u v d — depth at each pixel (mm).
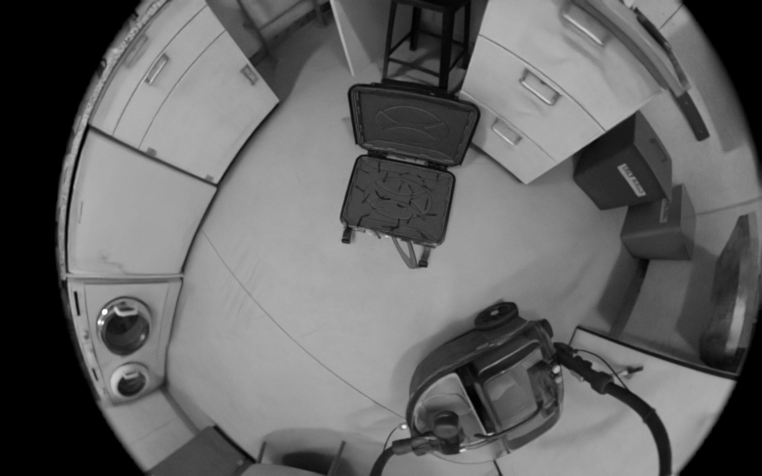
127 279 386
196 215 750
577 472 294
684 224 521
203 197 745
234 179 860
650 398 249
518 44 335
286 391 771
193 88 390
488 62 440
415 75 917
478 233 849
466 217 854
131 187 316
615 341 539
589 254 847
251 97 675
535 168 689
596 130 377
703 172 307
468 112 610
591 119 364
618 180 630
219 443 578
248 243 833
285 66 928
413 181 849
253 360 781
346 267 831
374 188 841
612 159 587
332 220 847
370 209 836
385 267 833
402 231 826
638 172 509
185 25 170
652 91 172
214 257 823
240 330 793
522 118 541
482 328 692
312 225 844
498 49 383
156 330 613
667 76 107
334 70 919
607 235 857
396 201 838
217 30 300
